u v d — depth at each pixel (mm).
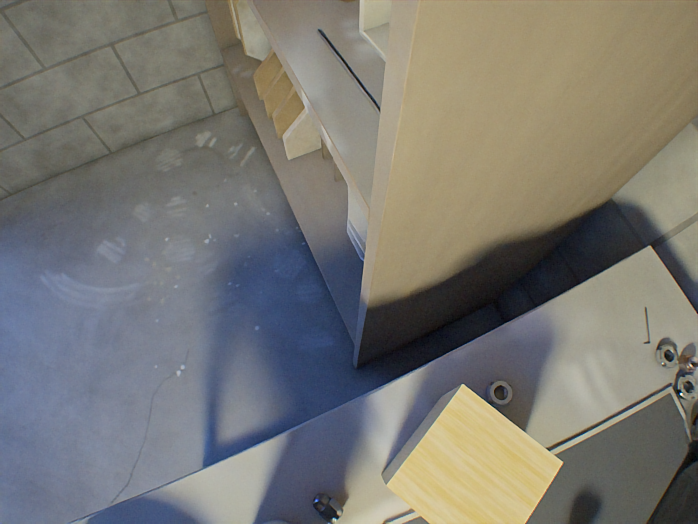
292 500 358
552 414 390
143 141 1403
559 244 802
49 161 1277
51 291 1177
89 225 1268
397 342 981
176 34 1116
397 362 1115
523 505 267
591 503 353
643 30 217
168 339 1128
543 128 279
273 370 1101
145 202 1304
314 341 1134
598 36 205
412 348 1130
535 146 302
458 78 189
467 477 278
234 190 1325
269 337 1137
